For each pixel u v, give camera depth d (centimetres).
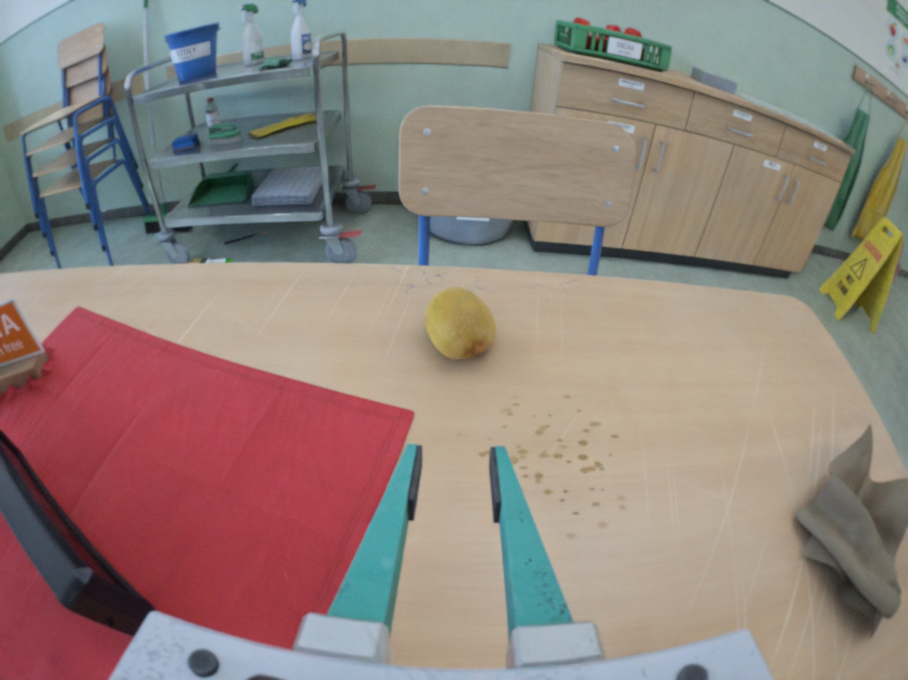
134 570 17.9
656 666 5.3
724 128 133.4
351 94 172.3
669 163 147.1
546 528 22.4
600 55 126.5
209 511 21.6
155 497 21.6
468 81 168.8
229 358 30.7
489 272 39.9
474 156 60.0
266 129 148.9
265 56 155.8
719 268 186.5
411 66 164.0
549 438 26.9
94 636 14.2
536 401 29.1
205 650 5.4
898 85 121.0
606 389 30.0
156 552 19.1
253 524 21.4
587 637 7.2
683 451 26.0
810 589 17.2
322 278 38.4
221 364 30.1
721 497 23.2
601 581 19.8
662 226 167.3
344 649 7.0
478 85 170.0
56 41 124.8
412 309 35.6
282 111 175.9
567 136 58.4
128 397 27.0
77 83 133.3
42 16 110.6
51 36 121.5
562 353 32.6
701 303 38.4
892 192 169.6
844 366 32.4
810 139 128.4
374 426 27.0
